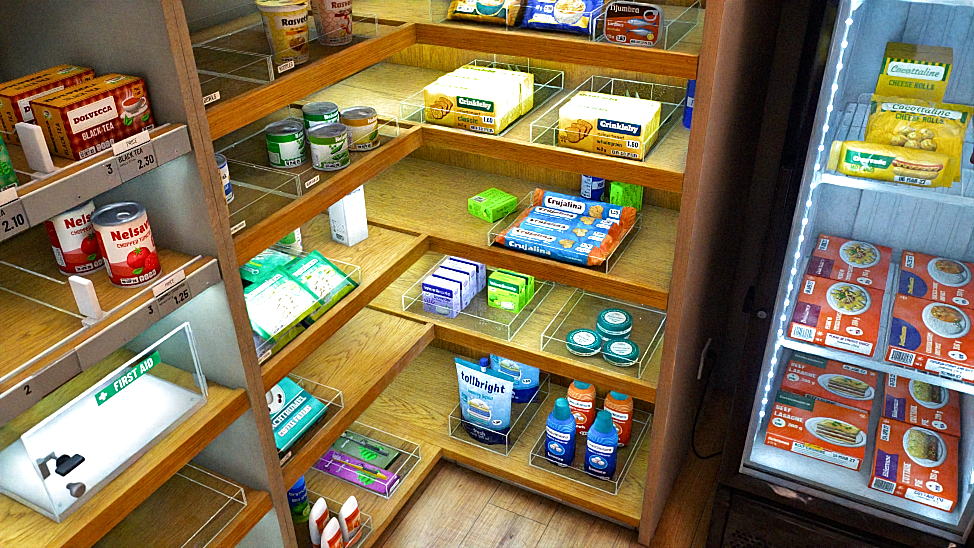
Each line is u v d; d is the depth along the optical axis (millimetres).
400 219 1961
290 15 1342
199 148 1160
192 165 1171
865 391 1932
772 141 2106
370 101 1902
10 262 1268
